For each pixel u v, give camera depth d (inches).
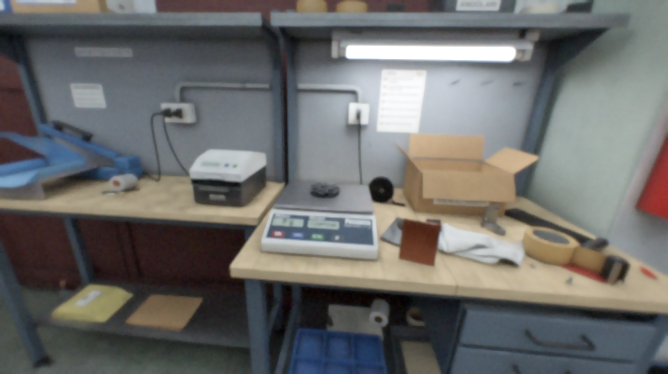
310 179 47.25
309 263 24.32
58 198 37.56
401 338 45.63
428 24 29.87
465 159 43.65
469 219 34.42
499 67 39.06
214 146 46.99
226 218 33.83
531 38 31.59
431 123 42.39
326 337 44.22
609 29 29.66
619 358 23.35
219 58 42.30
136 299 52.83
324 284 25.05
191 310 49.70
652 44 27.03
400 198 41.17
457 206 35.37
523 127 41.31
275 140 44.42
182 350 52.60
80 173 45.38
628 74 29.19
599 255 23.59
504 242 28.82
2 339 53.88
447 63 39.53
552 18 28.63
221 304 52.15
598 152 32.16
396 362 39.90
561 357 24.07
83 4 33.08
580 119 34.87
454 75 39.94
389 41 32.56
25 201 36.23
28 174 39.40
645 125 27.29
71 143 45.29
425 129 42.76
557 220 34.84
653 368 34.21
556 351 23.74
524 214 35.21
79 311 47.61
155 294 54.28
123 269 63.15
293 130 43.61
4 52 42.34
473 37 32.11
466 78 39.92
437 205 35.53
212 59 42.45
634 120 28.34
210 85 42.74
